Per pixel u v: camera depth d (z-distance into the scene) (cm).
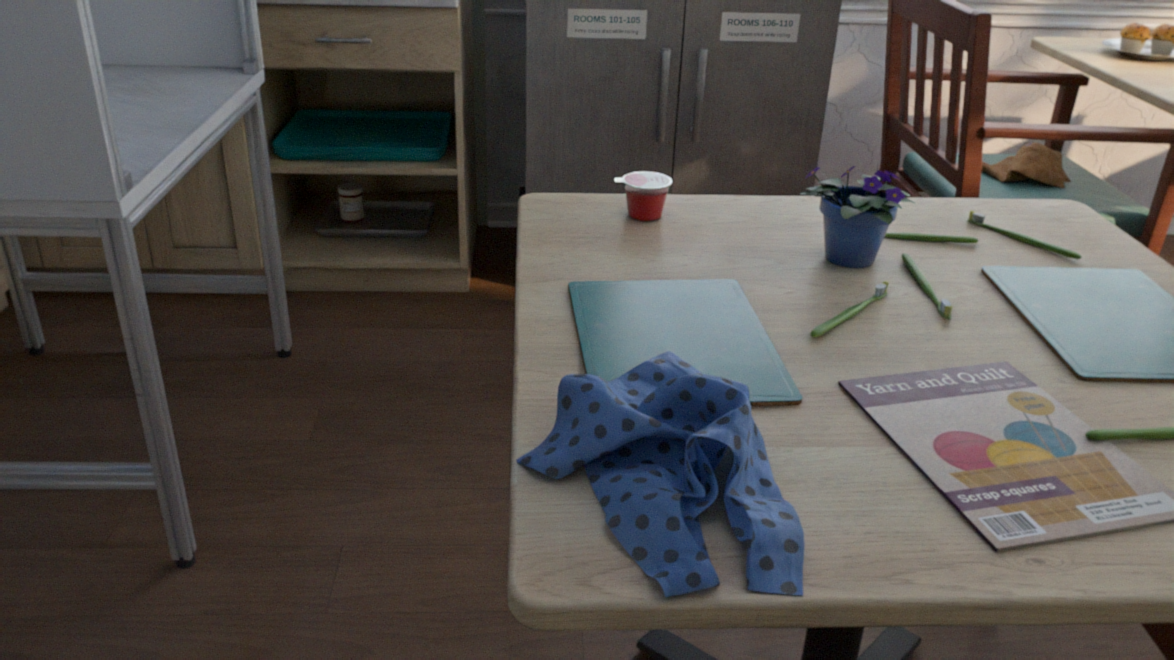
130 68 217.0
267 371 245.2
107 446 214.9
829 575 76.8
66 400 230.7
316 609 173.5
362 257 279.7
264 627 169.3
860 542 80.4
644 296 118.6
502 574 182.9
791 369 105.3
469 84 288.9
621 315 114.0
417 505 200.1
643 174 143.4
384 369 247.8
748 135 262.9
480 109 316.2
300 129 284.3
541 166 264.3
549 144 261.5
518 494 84.6
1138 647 171.5
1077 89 265.4
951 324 115.9
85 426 221.5
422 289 287.9
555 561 77.2
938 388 101.8
